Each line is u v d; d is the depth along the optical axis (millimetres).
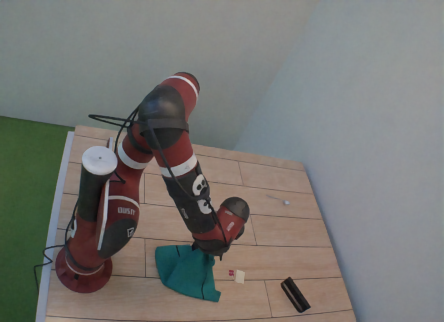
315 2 2147
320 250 1620
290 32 2306
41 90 2344
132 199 990
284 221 1667
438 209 1188
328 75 1979
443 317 1073
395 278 1319
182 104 739
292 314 1323
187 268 1228
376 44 1621
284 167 1951
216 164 1766
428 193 1244
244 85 2612
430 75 1297
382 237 1433
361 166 1634
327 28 2033
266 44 2359
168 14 2085
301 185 1899
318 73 2077
